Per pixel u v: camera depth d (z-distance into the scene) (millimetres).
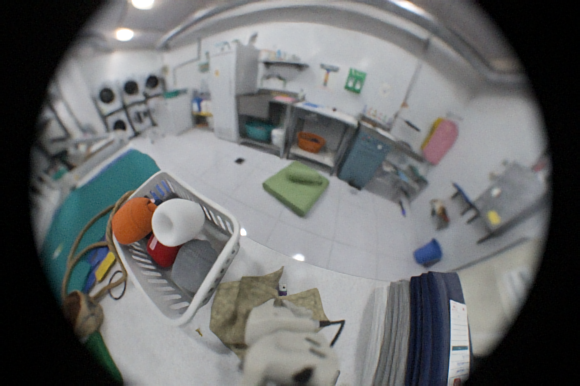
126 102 1175
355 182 1755
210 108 1997
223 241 213
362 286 184
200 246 147
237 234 153
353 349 87
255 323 66
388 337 71
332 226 1268
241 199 1317
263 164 1800
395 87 1055
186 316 61
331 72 1304
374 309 141
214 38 1147
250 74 1474
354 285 187
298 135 1812
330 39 946
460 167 745
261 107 1500
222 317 109
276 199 1404
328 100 1623
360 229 1281
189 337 69
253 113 1599
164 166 1405
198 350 58
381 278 861
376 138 1234
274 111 1690
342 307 154
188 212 131
